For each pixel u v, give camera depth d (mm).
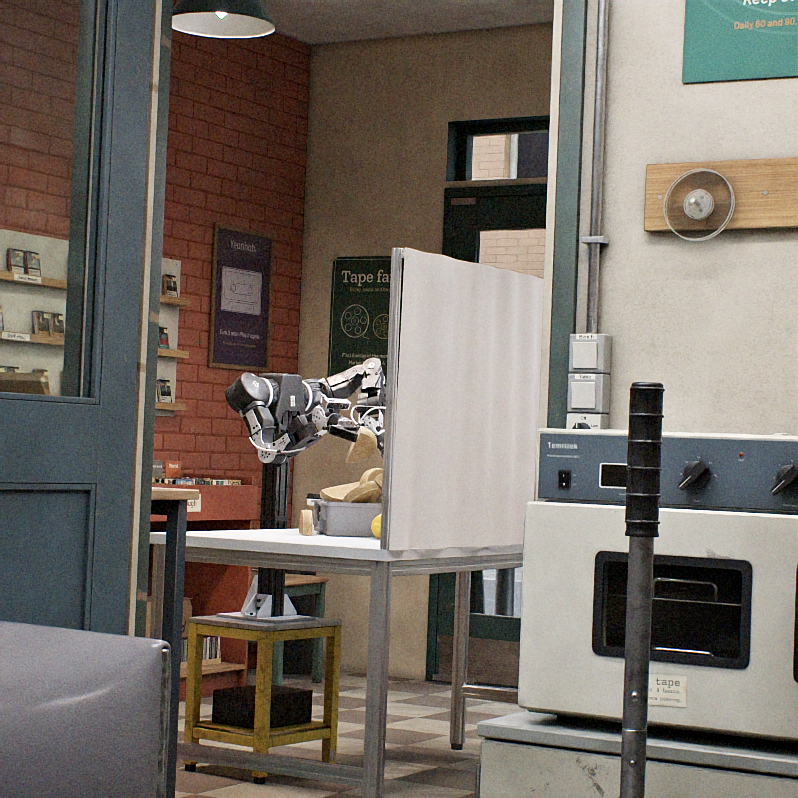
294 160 8544
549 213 3390
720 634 3104
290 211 8531
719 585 3109
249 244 8236
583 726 2822
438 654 8140
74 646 2696
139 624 3954
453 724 6300
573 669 2778
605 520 2763
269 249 8372
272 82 8378
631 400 2418
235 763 4739
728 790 2619
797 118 3171
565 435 2841
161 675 2646
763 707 2626
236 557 4778
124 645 2667
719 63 3243
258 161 8294
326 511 5129
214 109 8003
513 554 5120
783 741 2651
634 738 2394
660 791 2671
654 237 3296
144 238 3928
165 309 7708
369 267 8418
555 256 3380
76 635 2721
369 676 4542
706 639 3116
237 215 8168
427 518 4644
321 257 8560
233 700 5656
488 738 2839
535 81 8035
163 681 2651
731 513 2665
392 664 8267
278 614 5734
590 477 2816
